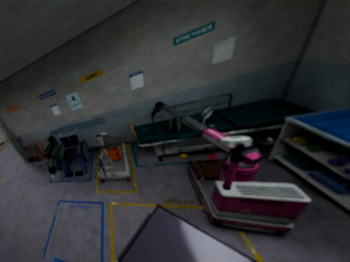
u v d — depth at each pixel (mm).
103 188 2686
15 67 2120
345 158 1339
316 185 1474
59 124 3604
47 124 3719
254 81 2063
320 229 1317
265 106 1958
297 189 1138
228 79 2130
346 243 1208
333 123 1331
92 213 2385
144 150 3004
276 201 1157
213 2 1720
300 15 1606
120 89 2655
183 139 2173
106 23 2120
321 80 1664
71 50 2476
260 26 1734
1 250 2562
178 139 2206
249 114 1966
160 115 2749
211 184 1780
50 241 2310
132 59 2310
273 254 1318
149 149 2967
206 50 2000
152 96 2576
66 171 3549
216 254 842
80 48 2419
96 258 1868
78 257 1964
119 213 2198
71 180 3221
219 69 2088
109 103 2886
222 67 2065
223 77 2132
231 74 2085
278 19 1665
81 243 2089
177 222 1041
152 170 2547
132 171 2711
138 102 2712
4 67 1569
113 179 2752
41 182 3625
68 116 3371
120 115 2983
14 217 3064
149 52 2192
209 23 1832
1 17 479
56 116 3471
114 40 2220
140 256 979
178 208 1922
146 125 2745
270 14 1659
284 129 1648
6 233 2816
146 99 2637
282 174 1743
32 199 3270
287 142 1650
